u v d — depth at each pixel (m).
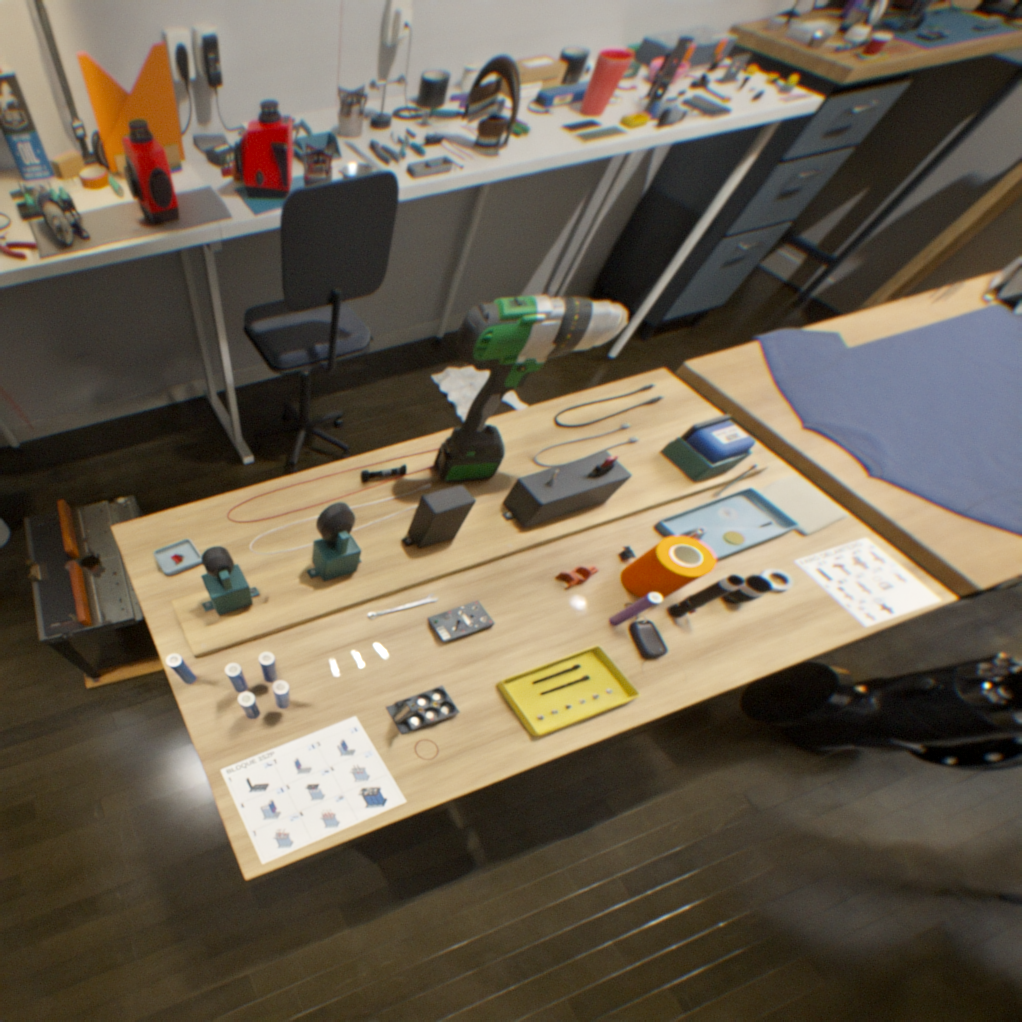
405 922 1.079
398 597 0.561
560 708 0.495
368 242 1.014
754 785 1.189
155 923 1.090
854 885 1.089
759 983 1.014
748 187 1.471
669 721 1.264
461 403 1.790
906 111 1.658
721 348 1.916
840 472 0.628
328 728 0.494
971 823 1.139
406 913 1.086
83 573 1.116
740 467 0.620
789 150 1.365
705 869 1.110
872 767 1.200
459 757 0.479
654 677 0.511
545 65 1.183
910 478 0.615
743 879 1.100
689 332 1.965
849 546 0.577
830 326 0.759
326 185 0.893
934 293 0.778
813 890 1.087
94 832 1.178
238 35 1.056
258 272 1.526
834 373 0.705
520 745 0.483
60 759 1.259
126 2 0.964
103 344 1.563
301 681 0.518
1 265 0.933
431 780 0.470
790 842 1.131
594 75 1.100
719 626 0.535
